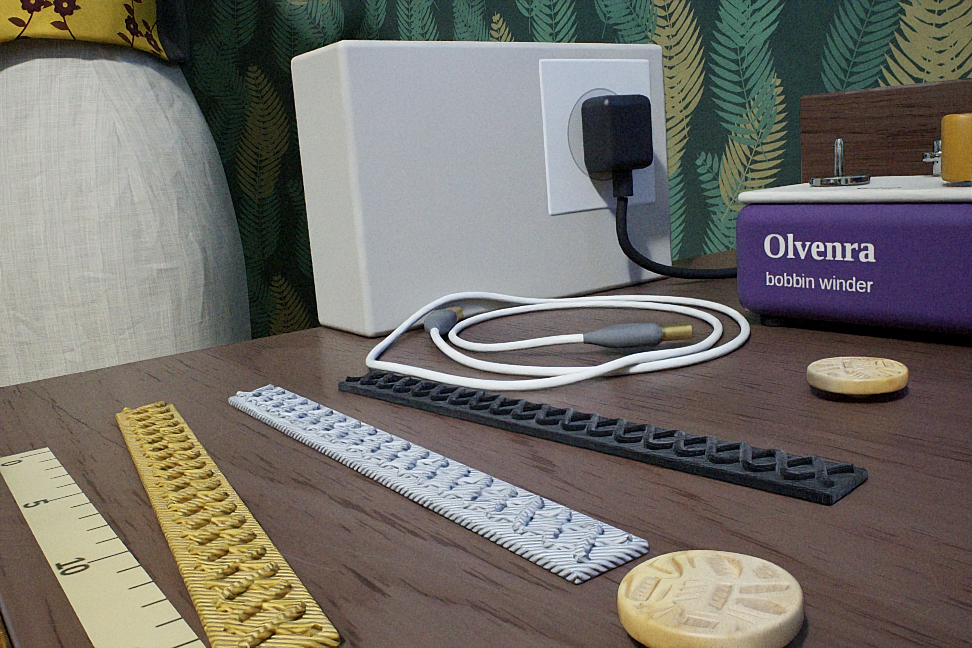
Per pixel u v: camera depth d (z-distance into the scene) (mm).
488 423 270
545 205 471
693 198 835
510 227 459
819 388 267
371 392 313
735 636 130
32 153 657
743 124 774
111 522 215
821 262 348
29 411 332
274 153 1361
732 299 450
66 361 678
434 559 183
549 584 168
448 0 1100
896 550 169
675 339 345
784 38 726
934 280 315
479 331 419
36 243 661
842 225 339
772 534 181
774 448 231
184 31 799
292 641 149
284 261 1390
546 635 150
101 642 158
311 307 1425
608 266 502
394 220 419
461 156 437
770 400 274
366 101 404
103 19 669
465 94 434
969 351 312
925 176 393
